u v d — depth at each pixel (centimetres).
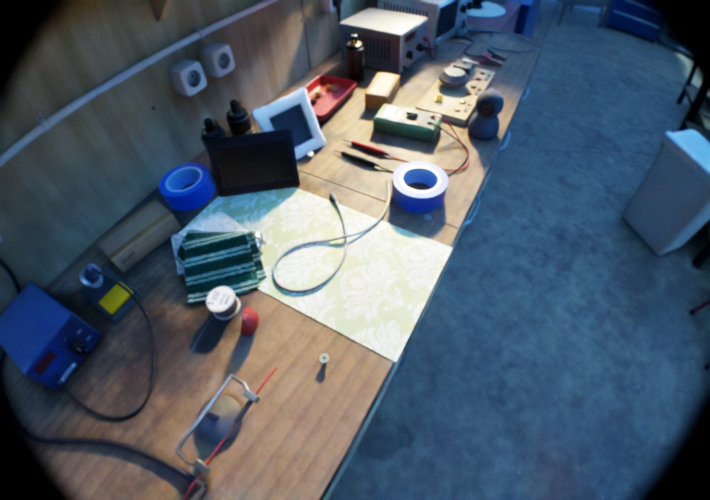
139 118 70.5
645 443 113.2
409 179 76.6
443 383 135.1
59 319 48.4
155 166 78.9
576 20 401.4
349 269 63.5
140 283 63.5
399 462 118.1
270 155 74.9
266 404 49.3
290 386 50.8
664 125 246.2
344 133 91.2
